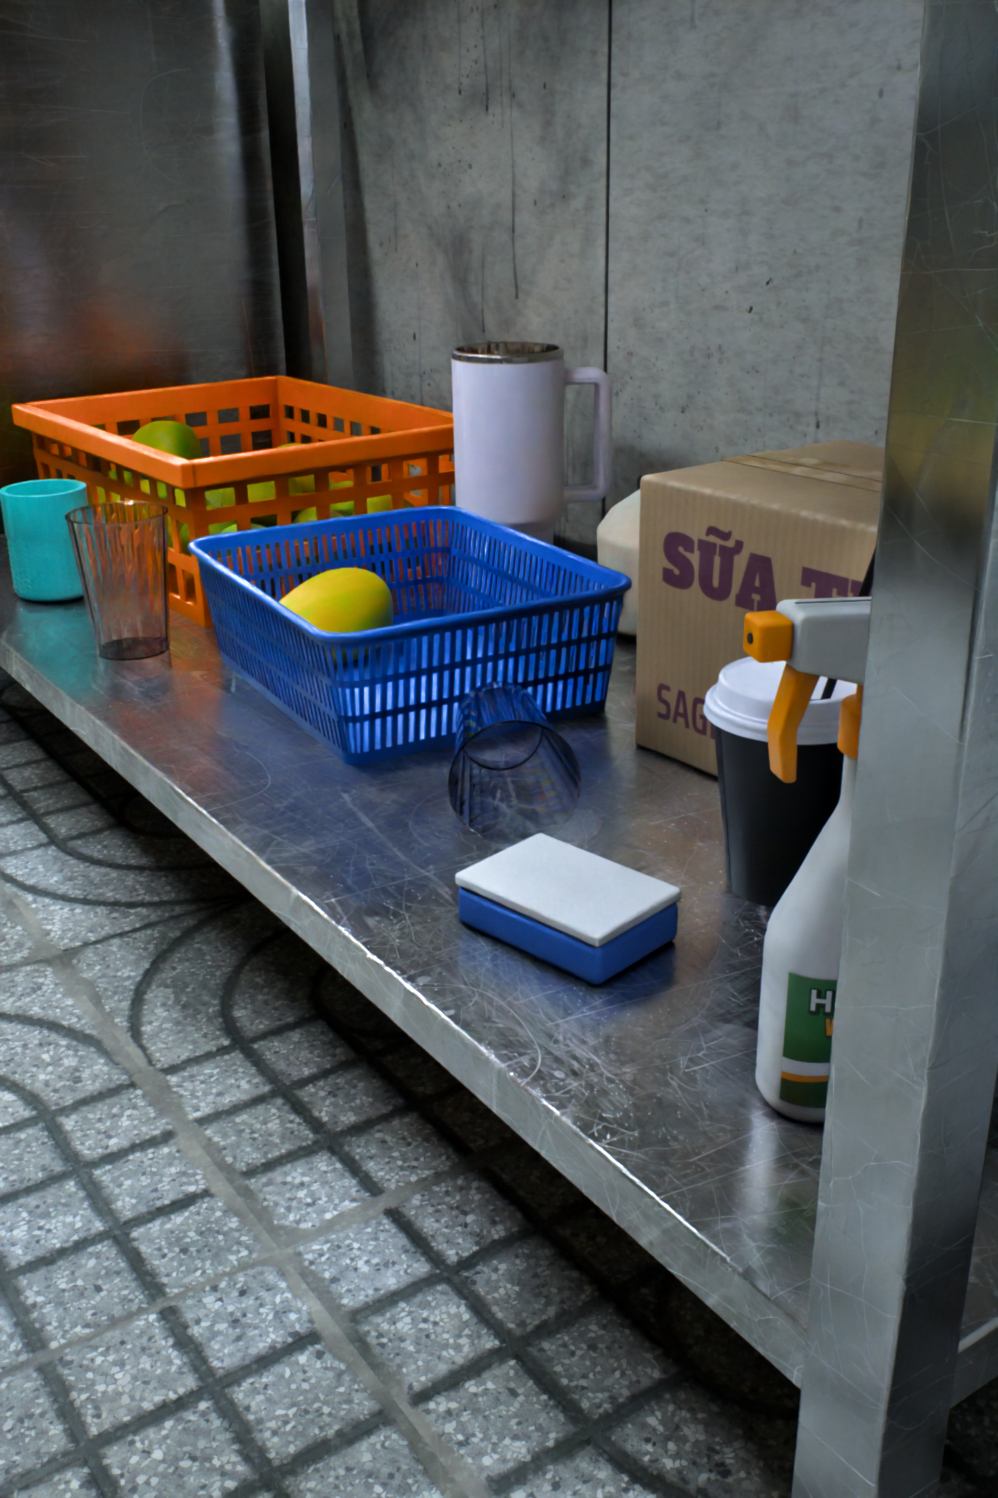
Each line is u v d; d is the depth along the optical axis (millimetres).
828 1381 491
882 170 1089
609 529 1189
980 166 333
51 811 1359
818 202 1147
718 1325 748
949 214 343
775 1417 693
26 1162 879
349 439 1277
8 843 1296
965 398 352
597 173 1362
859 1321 469
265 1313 761
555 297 1460
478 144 1509
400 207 1664
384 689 947
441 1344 739
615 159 1337
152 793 977
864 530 787
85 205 1616
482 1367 725
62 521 1311
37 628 1266
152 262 1678
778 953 581
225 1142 894
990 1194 559
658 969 718
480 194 1527
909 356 363
